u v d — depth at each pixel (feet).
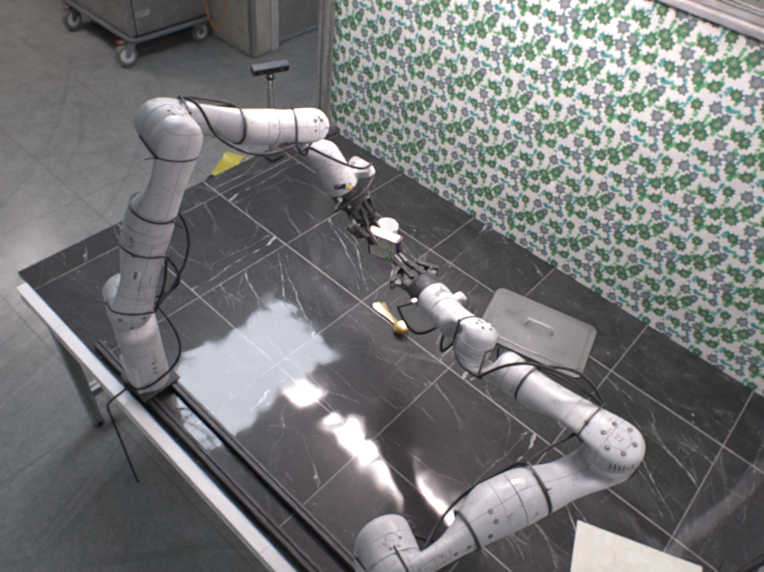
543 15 5.218
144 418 4.855
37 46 13.816
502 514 3.265
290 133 4.061
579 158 5.671
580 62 5.205
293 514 4.443
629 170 5.395
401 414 5.102
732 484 4.959
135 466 7.376
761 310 5.213
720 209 5.023
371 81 6.976
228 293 5.814
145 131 3.434
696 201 5.126
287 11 14.690
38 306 5.500
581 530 4.572
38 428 7.582
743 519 4.759
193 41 14.671
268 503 4.480
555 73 5.410
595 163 5.585
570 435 3.511
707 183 4.989
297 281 6.007
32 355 8.288
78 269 5.832
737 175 4.799
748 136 4.605
